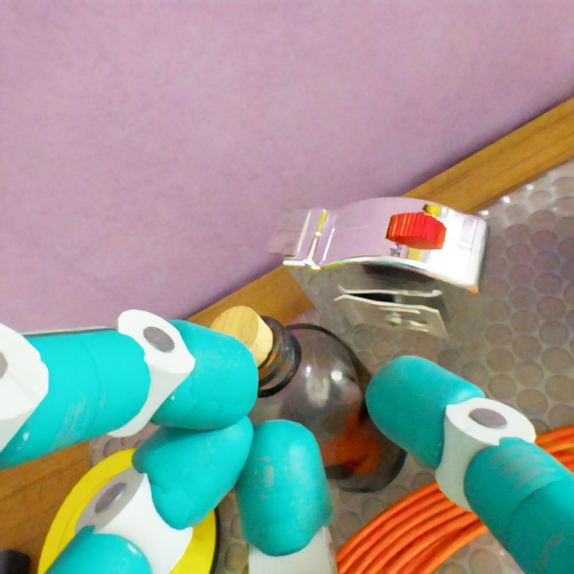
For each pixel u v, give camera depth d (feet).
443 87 0.782
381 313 0.618
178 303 0.962
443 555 0.539
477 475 0.309
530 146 0.799
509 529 0.285
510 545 0.286
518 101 0.845
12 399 0.196
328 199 0.878
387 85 0.751
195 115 0.698
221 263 0.917
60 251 0.800
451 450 0.333
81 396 0.233
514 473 0.294
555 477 0.288
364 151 0.825
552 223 0.718
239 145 0.751
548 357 0.631
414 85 0.764
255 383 0.350
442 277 0.522
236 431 0.356
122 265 0.855
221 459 0.347
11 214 0.732
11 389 0.199
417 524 0.565
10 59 0.594
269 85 0.697
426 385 0.365
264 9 0.628
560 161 0.763
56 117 0.651
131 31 0.605
